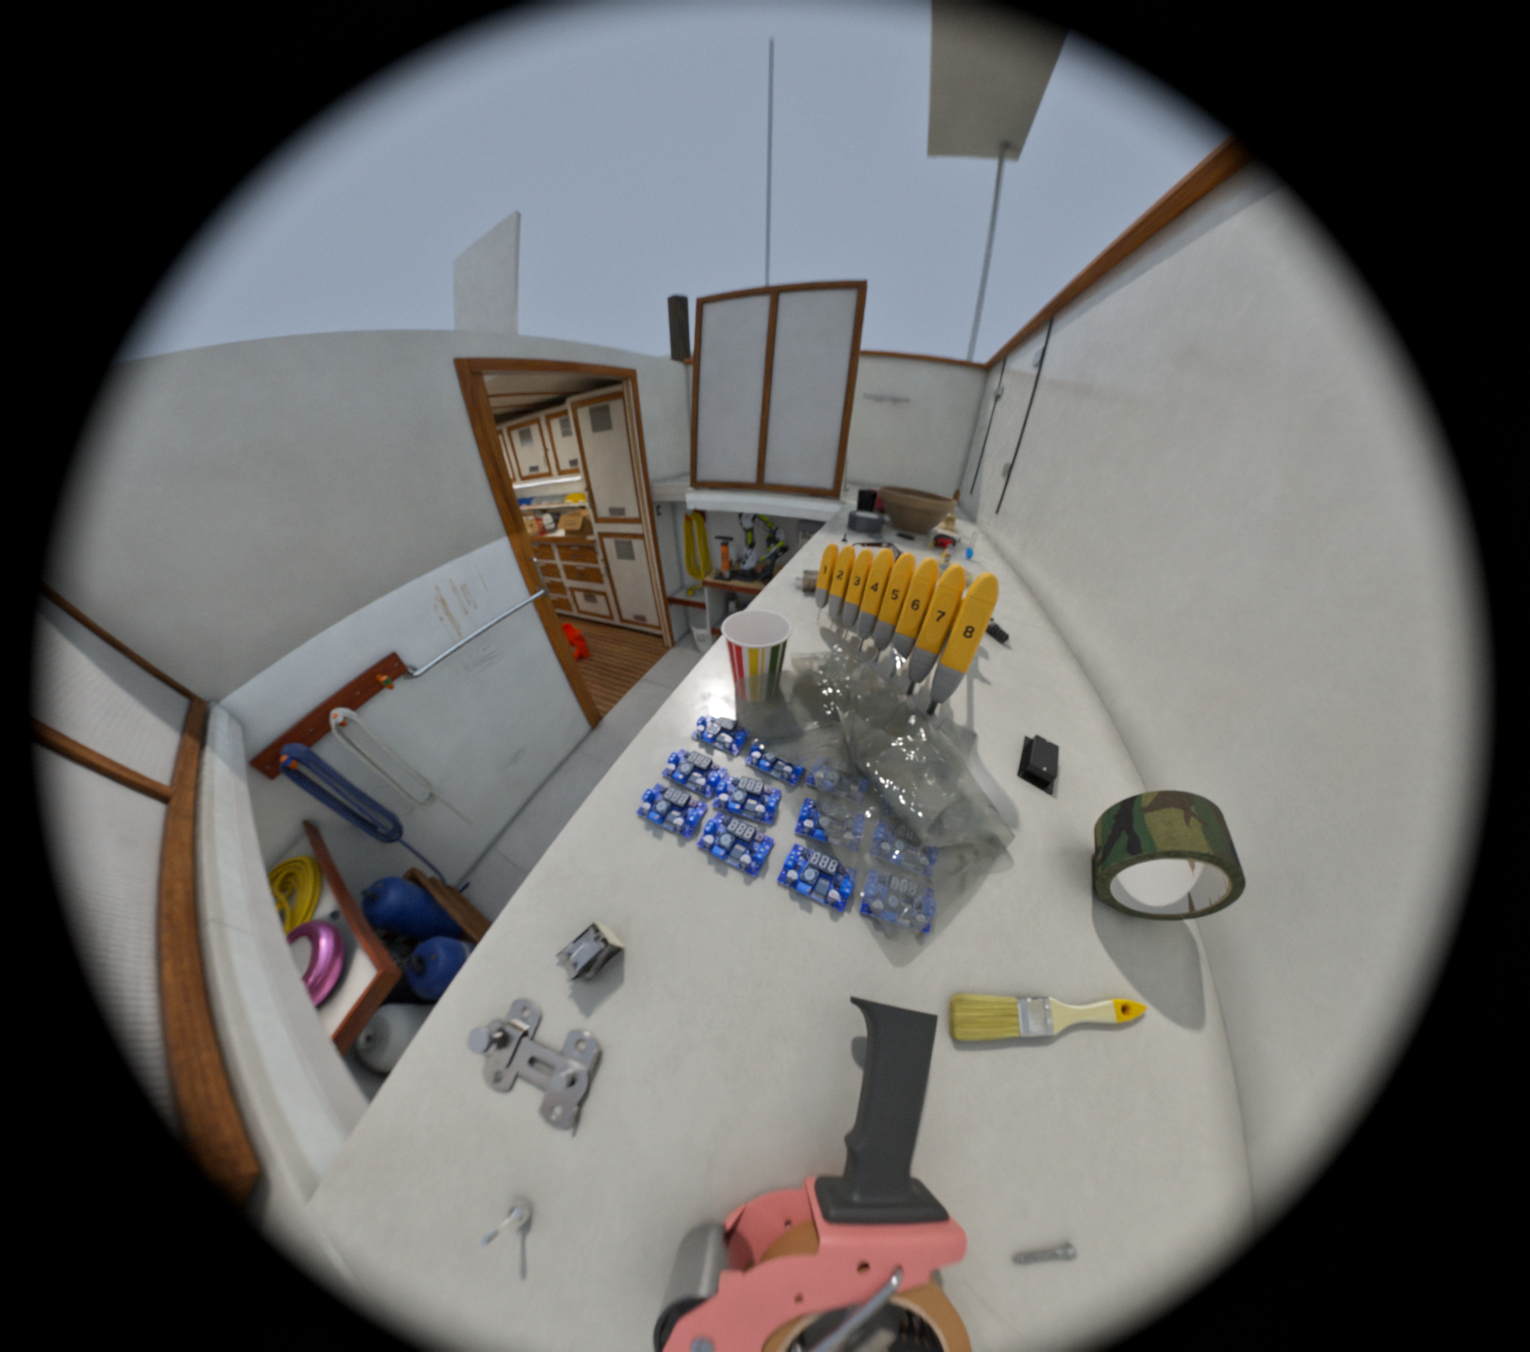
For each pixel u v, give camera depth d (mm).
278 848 528
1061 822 261
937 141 542
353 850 769
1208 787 198
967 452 1557
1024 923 200
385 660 817
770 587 625
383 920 696
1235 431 164
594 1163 98
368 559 696
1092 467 458
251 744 462
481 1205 66
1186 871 167
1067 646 512
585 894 222
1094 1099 103
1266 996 85
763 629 388
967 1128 110
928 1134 111
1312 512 103
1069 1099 107
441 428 752
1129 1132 81
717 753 330
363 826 738
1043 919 199
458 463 859
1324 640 103
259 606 440
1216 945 139
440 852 1134
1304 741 114
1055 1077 119
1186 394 218
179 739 213
